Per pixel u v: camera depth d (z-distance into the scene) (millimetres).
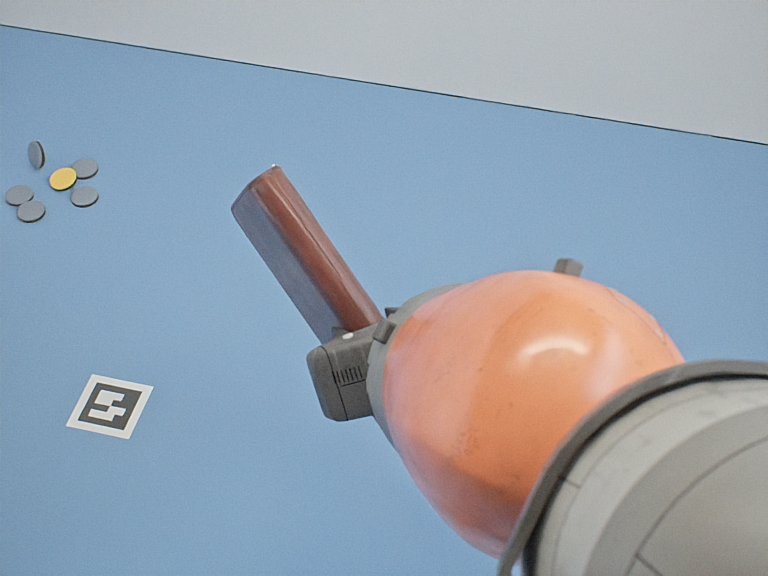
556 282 570
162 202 1239
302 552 996
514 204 1229
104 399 1092
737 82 1231
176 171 1266
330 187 1248
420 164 1266
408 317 675
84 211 1234
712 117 1267
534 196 1235
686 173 1250
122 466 1049
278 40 1335
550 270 1175
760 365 430
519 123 1300
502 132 1292
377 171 1261
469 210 1225
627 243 1194
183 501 1027
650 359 561
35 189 1254
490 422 542
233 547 1000
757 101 1241
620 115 1294
